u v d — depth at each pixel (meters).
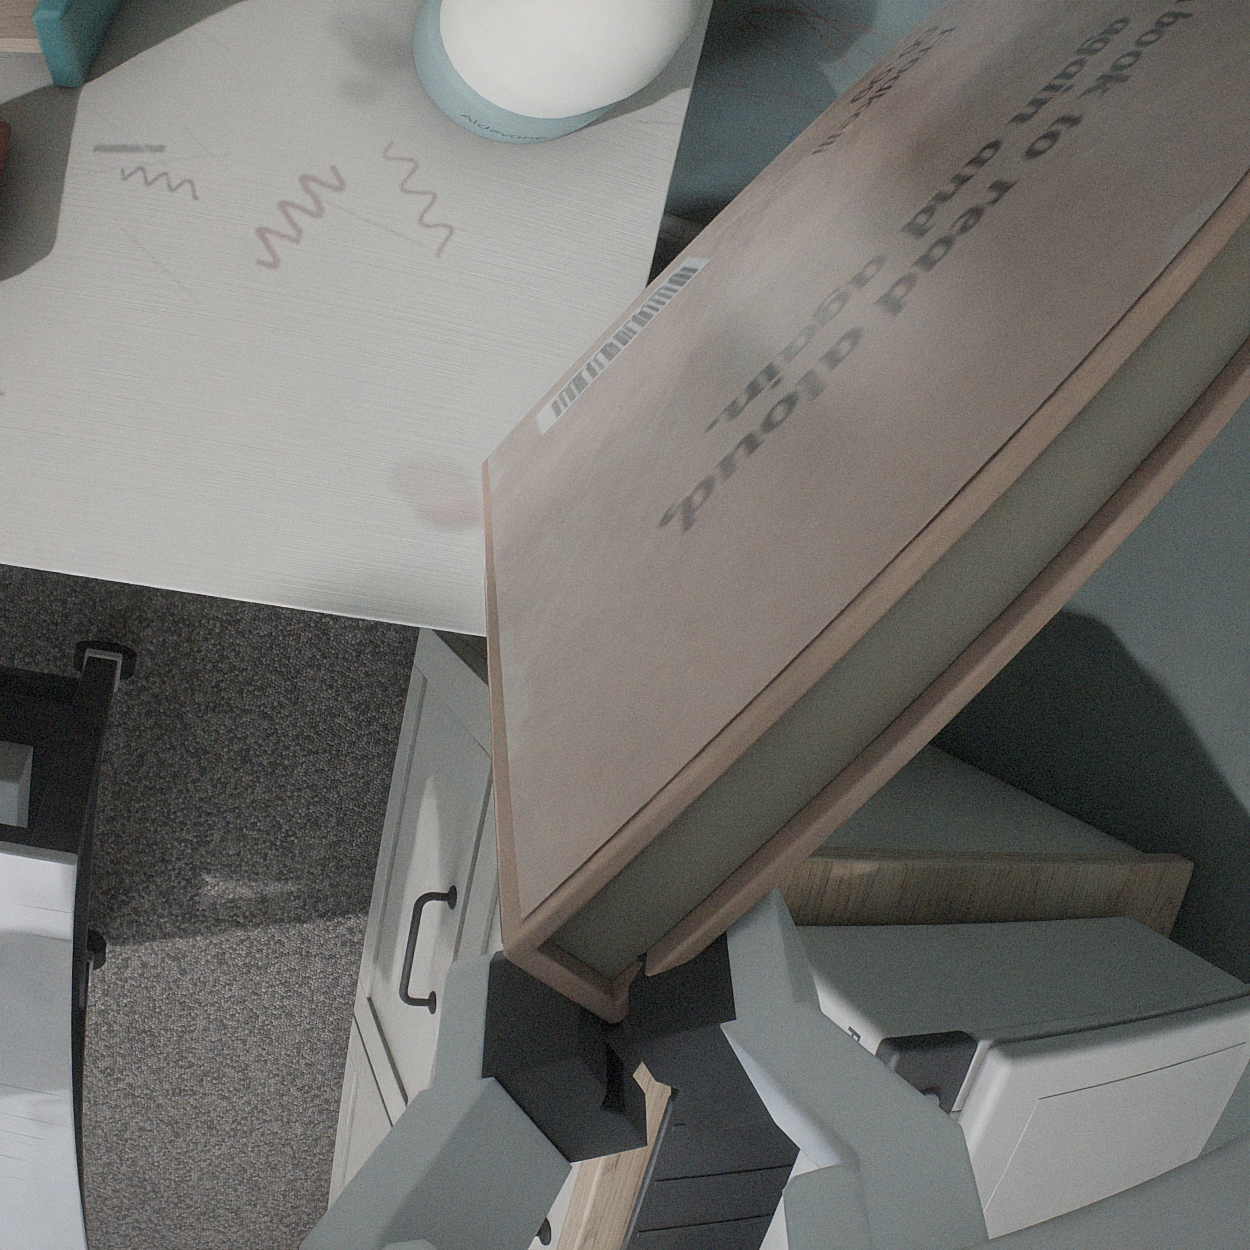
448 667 1.049
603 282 0.462
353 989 1.316
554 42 0.325
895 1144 0.070
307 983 1.292
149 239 0.389
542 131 0.408
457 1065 0.093
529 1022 0.095
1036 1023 0.510
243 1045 1.277
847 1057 0.079
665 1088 0.598
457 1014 0.099
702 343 0.180
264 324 0.414
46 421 0.389
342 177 0.412
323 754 1.239
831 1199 0.068
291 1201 1.350
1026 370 0.087
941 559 0.087
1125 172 0.095
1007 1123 0.476
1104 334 0.080
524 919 0.093
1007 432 0.083
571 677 0.123
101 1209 1.243
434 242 0.432
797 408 0.124
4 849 0.573
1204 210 0.078
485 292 0.445
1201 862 0.767
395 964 1.111
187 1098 1.262
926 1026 0.489
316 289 0.419
